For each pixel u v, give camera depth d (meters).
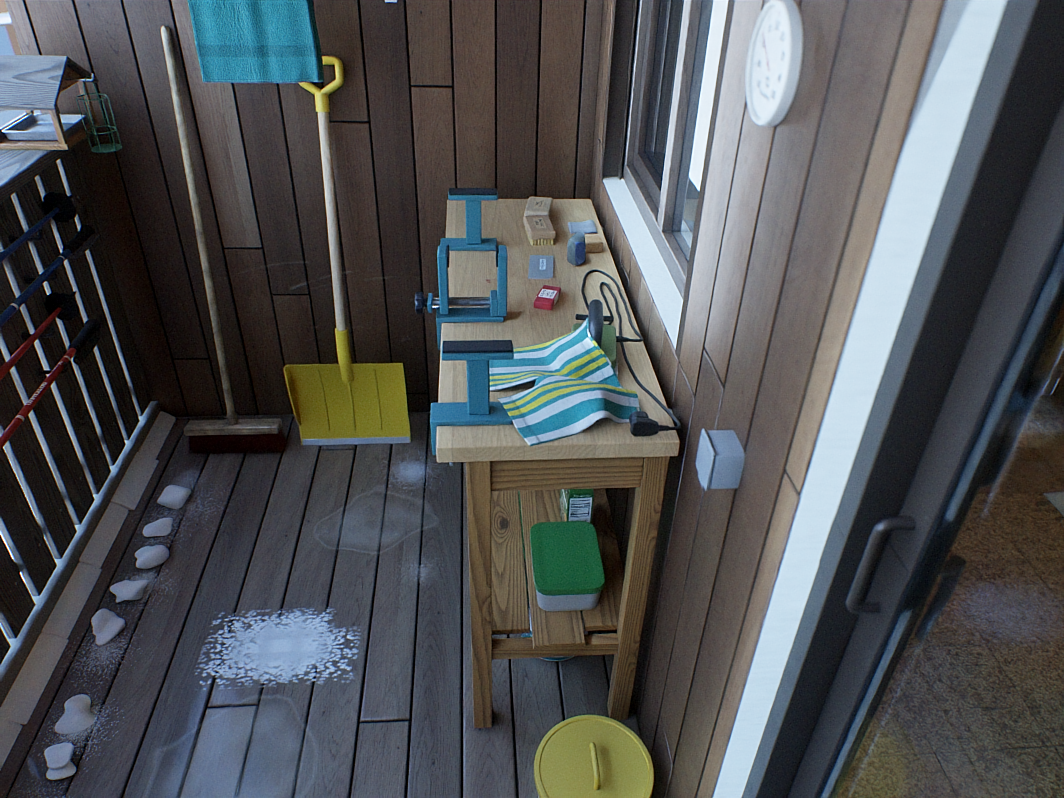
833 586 0.981
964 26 0.650
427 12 2.183
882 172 0.733
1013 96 0.647
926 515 0.857
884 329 0.815
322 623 2.131
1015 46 0.629
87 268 2.351
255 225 2.489
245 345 2.730
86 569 2.233
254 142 2.344
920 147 0.706
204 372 2.779
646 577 1.634
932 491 0.845
